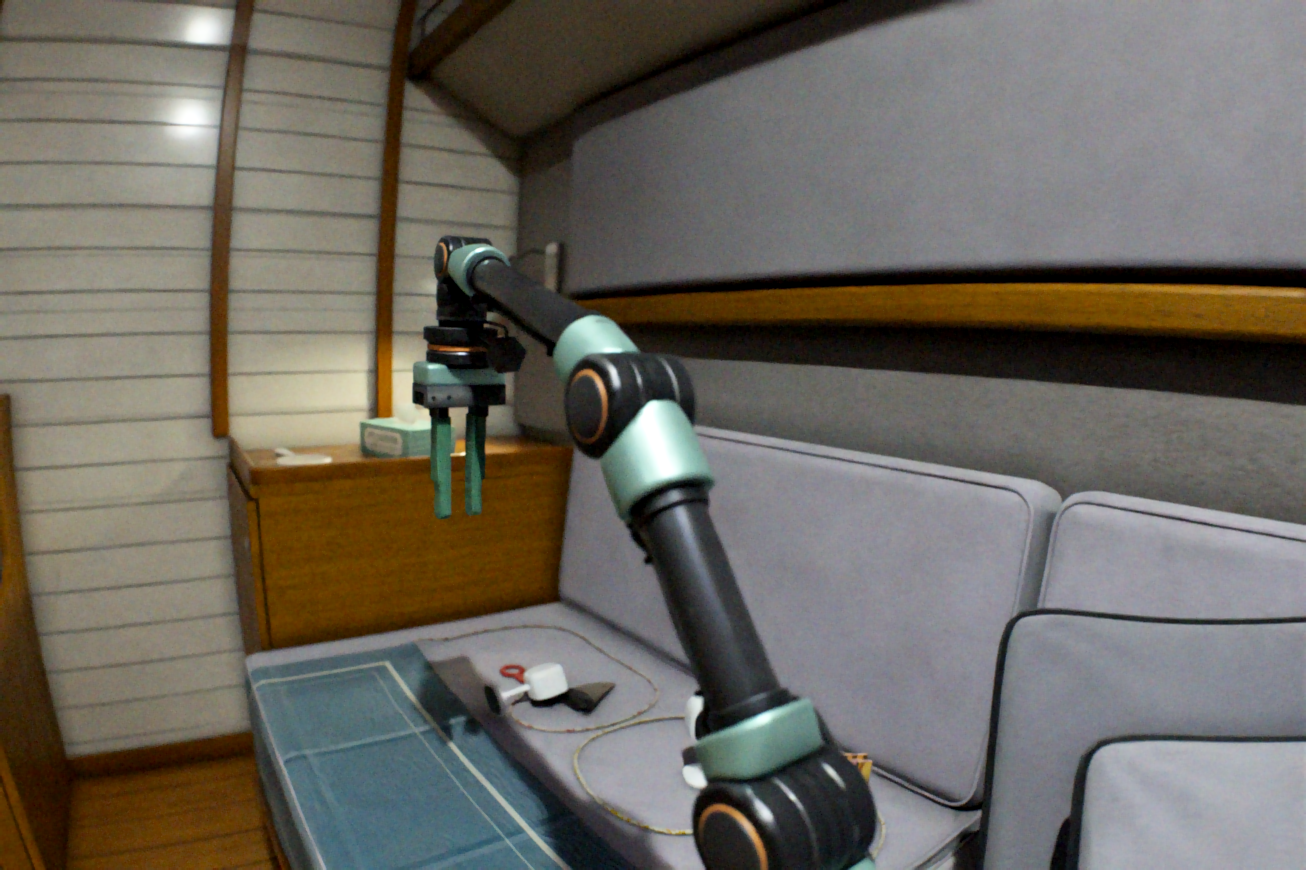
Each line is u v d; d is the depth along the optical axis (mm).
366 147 1622
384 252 1669
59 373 1257
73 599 1305
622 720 1032
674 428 421
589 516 1443
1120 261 709
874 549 927
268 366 1550
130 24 1223
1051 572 743
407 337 1751
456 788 834
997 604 786
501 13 1337
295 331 1581
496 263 598
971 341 912
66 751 1289
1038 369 840
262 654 1155
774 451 1086
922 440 981
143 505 1399
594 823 786
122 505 1373
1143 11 639
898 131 918
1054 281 814
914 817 794
